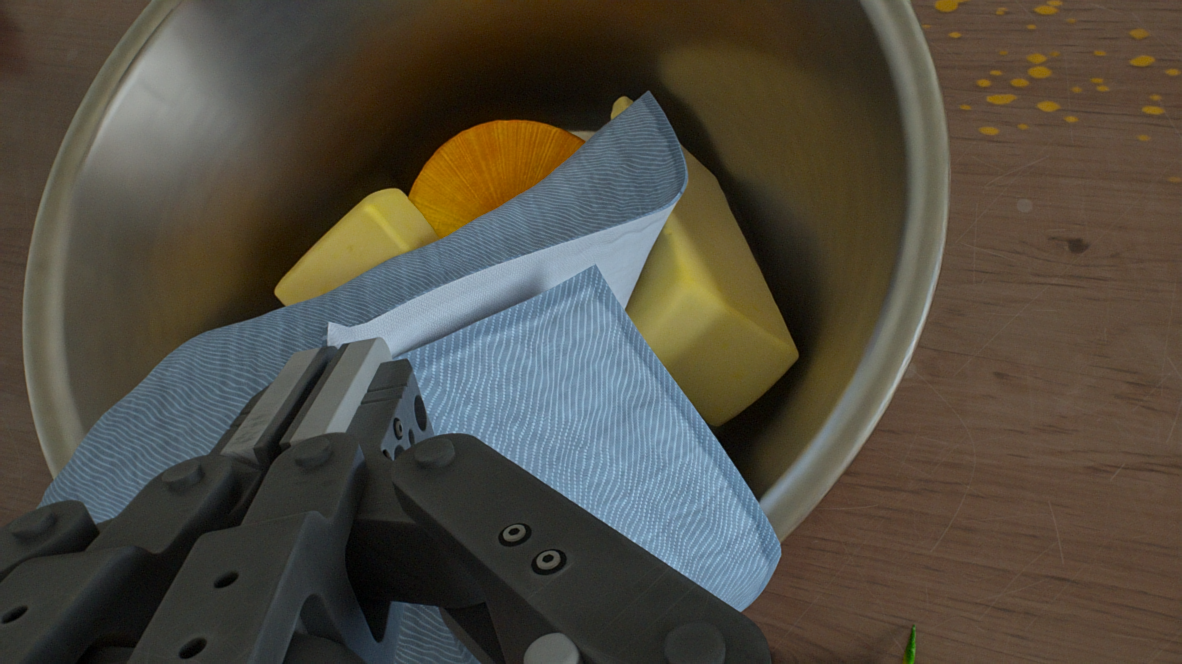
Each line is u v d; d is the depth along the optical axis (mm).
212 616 76
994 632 296
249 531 88
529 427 172
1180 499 296
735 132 342
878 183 241
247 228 347
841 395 209
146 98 308
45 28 517
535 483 95
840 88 265
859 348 216
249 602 77
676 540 186
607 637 71
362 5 342
